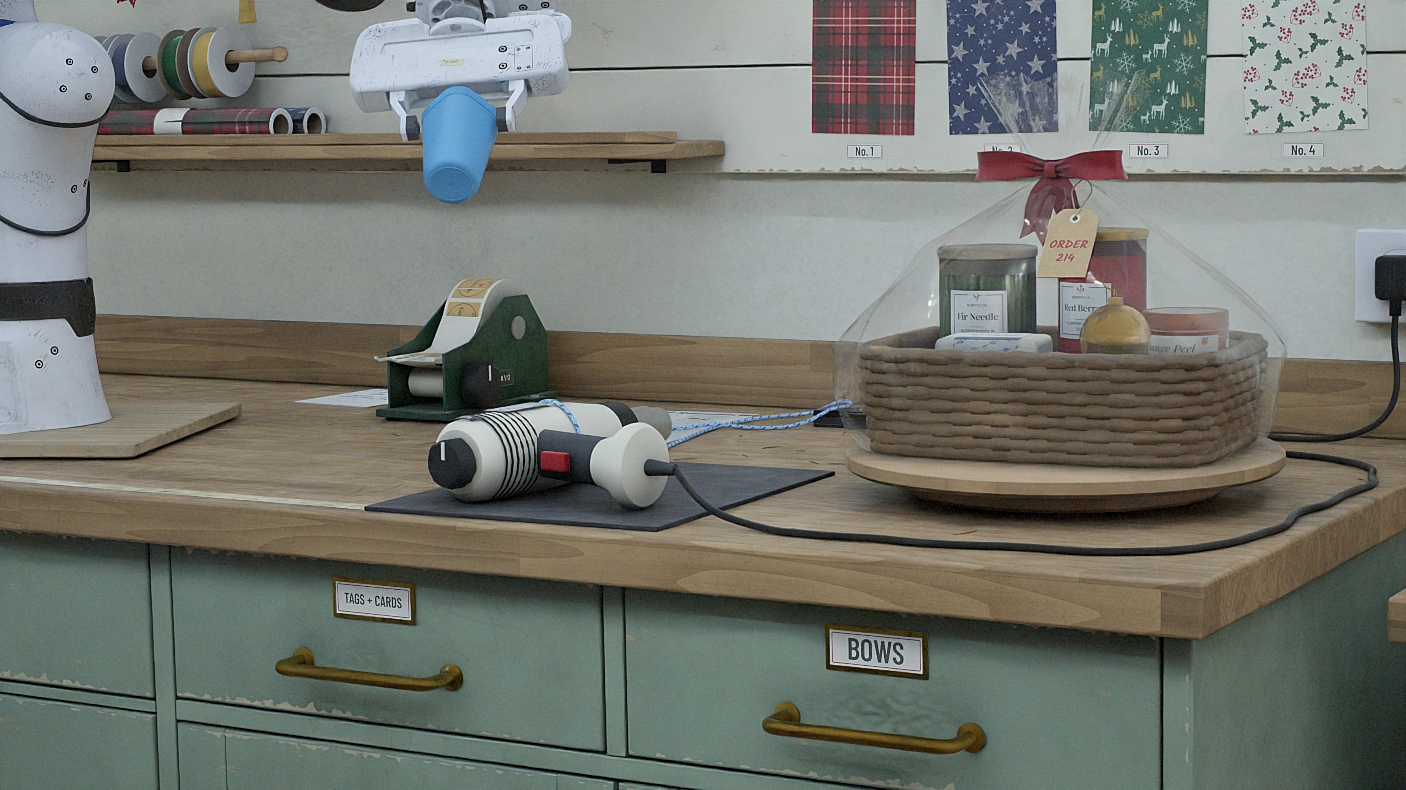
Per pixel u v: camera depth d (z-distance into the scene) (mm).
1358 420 2480
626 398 2880
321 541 2174
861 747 1984
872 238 2734
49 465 2465
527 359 2833
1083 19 2572
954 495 2105
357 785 2228
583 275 2915
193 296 3195
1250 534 1950
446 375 2709
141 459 2493
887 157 2693
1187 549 1906
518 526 2080
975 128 2640
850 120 2708
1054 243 2101
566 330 2934
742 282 2816
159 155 3034
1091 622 1843
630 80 2834
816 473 2298
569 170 2884
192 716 2313
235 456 2501
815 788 2009
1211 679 1880
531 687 2129
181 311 3207
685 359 2837
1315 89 2466
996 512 2102
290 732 2260
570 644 2105
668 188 2849
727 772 2047
